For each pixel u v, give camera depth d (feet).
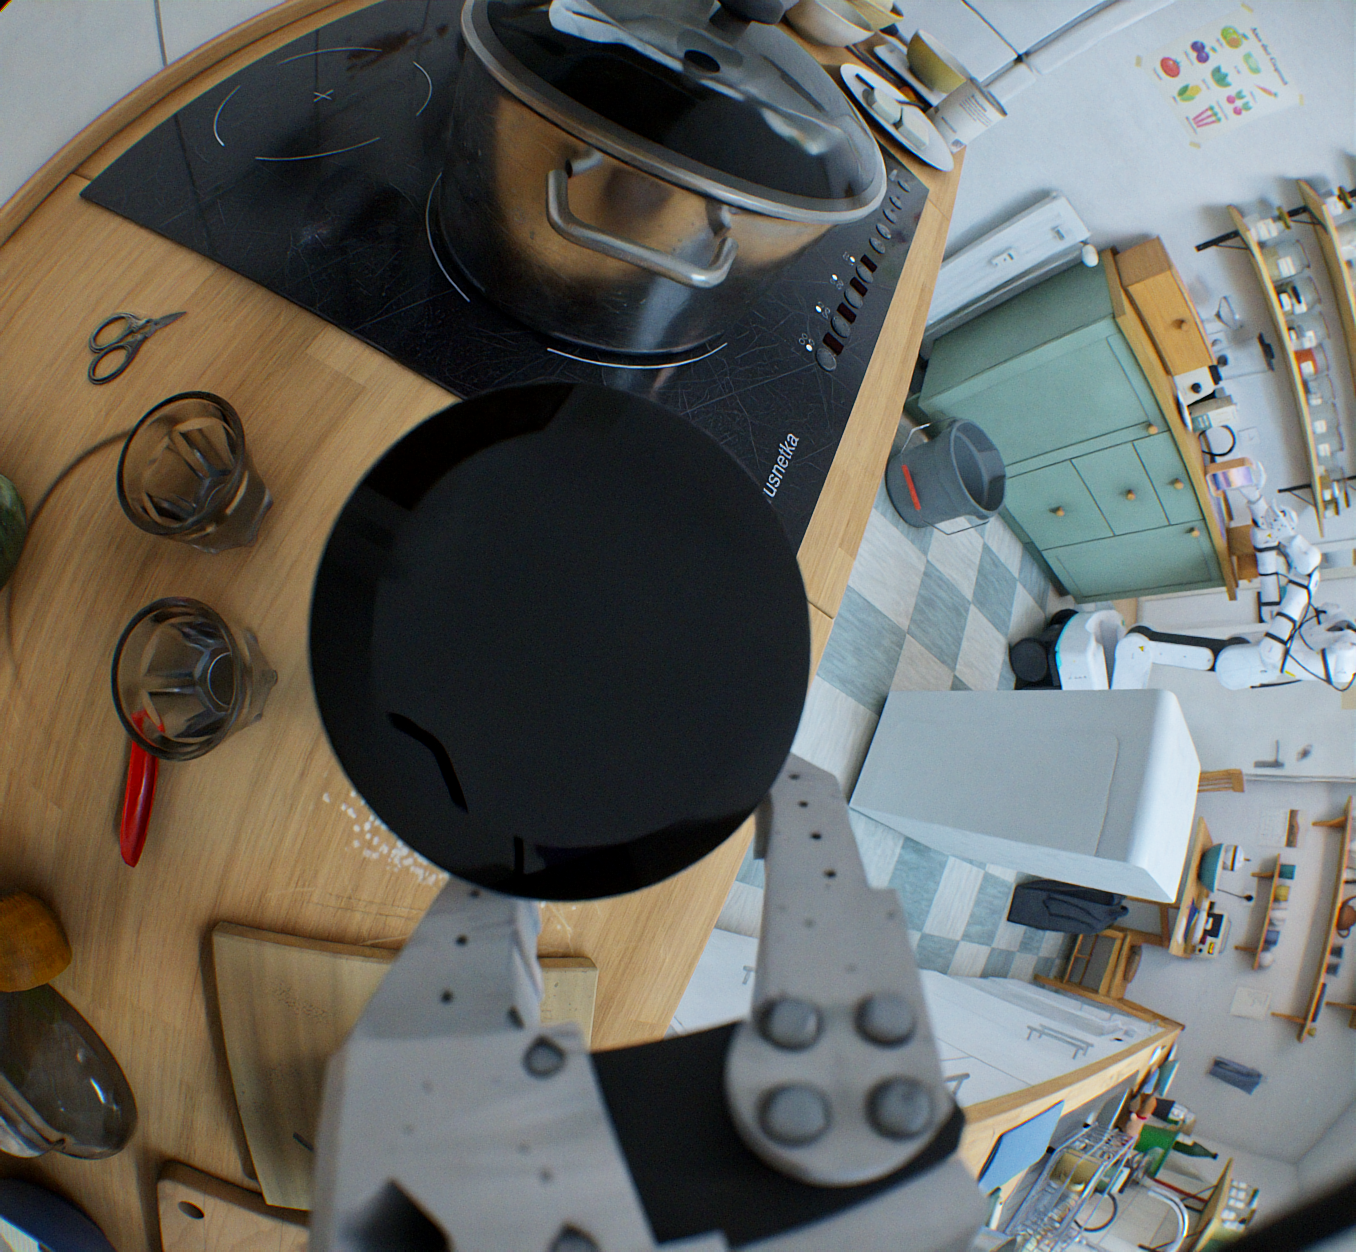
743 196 0.458
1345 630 2.902
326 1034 0.506
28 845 0.325
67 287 0.328
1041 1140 1.636
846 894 0.198
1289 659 3.271
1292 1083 2.931
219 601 0.530
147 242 0.406
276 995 0.481
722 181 0.443
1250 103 1.200
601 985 0.754
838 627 4.991
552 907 0.730
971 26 1.494
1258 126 1.329
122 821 0.409
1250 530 4.505
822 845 0.273
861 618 5.150
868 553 5.261
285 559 0.580
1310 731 5.223
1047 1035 2.756
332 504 0.613
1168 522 4.823
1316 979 3.479
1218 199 2.246
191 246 0.449
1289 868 4.767
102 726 0.426
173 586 0.494
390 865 0.625
